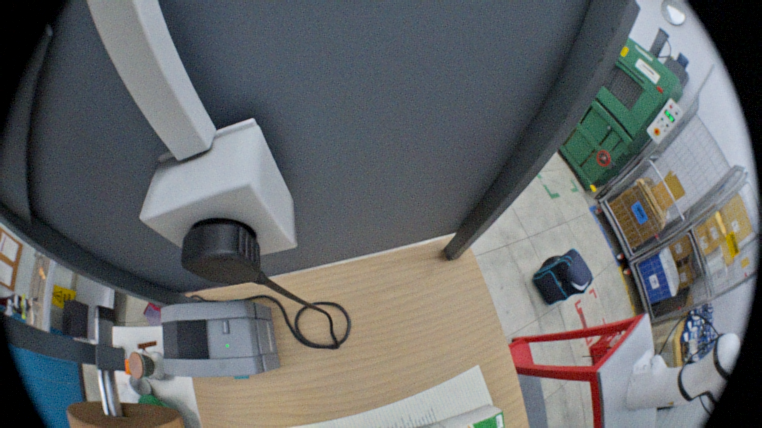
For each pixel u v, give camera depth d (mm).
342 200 216
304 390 326
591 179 1648
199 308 273
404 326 391
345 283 429
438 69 113
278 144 136
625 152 1155
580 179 1821
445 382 337
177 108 60
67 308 546
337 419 301
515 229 1522
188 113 66
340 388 332
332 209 225
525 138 185
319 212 223
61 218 70
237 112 104
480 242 1465
